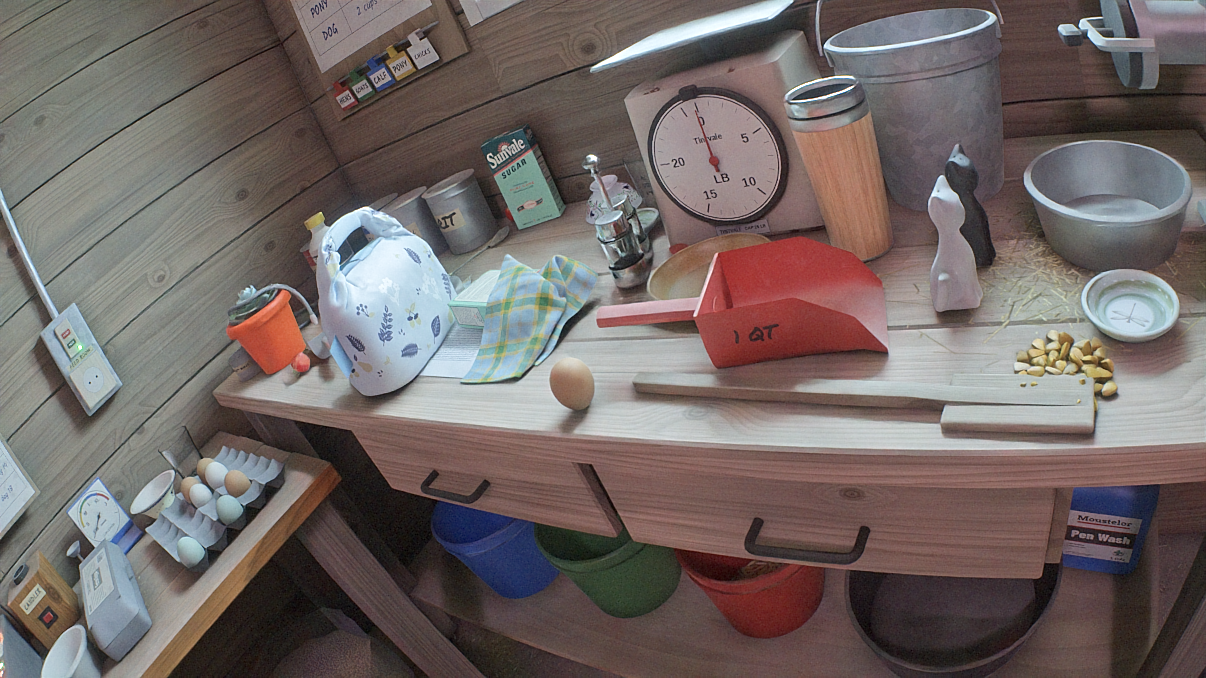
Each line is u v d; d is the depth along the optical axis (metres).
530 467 0.696
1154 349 0.354
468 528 1.455
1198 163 0.492
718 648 1.070
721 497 0.564
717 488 0.559
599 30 0.986
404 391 0.817
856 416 0.464
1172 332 0.354
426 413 0.742
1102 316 0.399
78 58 0.927
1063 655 0.722
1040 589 0.818
